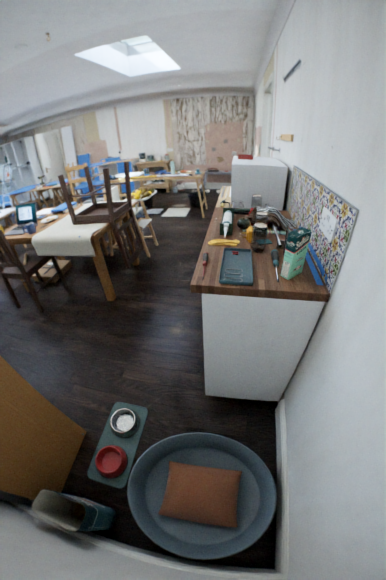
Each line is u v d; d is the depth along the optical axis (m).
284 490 0.802
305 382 0.877
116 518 0.803
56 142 5.269
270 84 2.055
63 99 3.196
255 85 3.467
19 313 2.036
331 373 0.650
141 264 2.698
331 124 0.671
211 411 1.286
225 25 1.306
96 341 1.751
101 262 1.899
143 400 1.351
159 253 2.901
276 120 1.793
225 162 5.263
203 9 1.062
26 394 0.803
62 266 2.584
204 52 1.933
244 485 0.927
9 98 2.230
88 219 1.835
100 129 5.076
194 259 2.741
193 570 0.557
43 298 2.229
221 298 0.810
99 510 0.691
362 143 0.488
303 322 0.820
